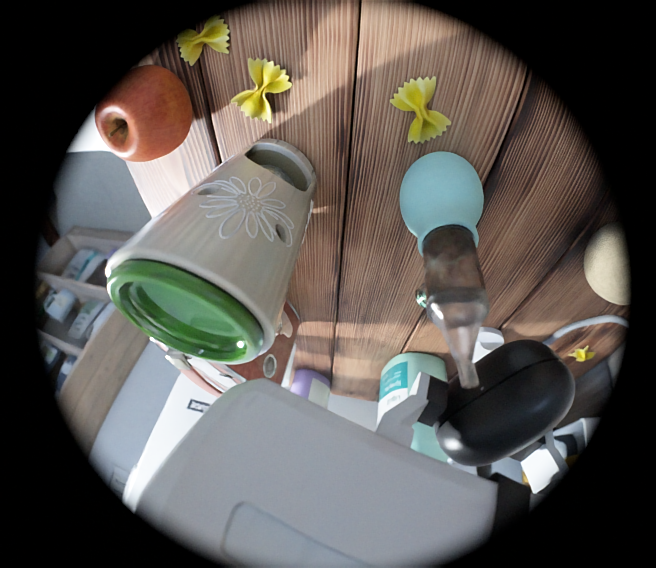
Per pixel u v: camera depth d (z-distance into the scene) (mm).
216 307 95
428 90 138
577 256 203
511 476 424
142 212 1473
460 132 155
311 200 182
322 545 59
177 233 96
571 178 158
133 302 118
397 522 64
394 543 59
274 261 121
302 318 356
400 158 176
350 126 168
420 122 149
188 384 610
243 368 238
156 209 250
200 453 70
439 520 65
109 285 99
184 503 58
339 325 353
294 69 145
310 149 182
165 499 56
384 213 212
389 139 168
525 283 239
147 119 131
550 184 166
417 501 69
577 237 192
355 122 164
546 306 256
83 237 1571
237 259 102
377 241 235
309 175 185
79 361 1005
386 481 73
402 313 308
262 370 265
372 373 453
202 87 160
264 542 58
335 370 471
